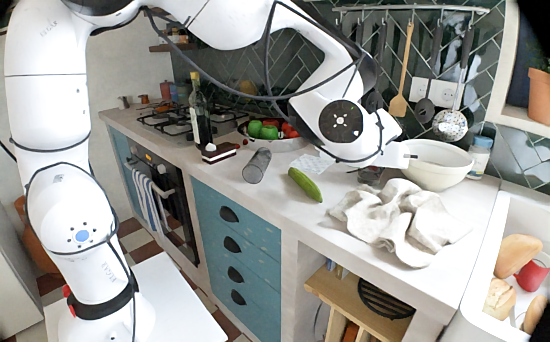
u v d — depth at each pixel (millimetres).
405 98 915
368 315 706
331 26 412
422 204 660
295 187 775
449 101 806
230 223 954
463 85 759
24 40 273
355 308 728
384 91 961
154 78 1958
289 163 907
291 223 645
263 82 1389
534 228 657
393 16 839
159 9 1567
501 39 644
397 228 536
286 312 883
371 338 853
